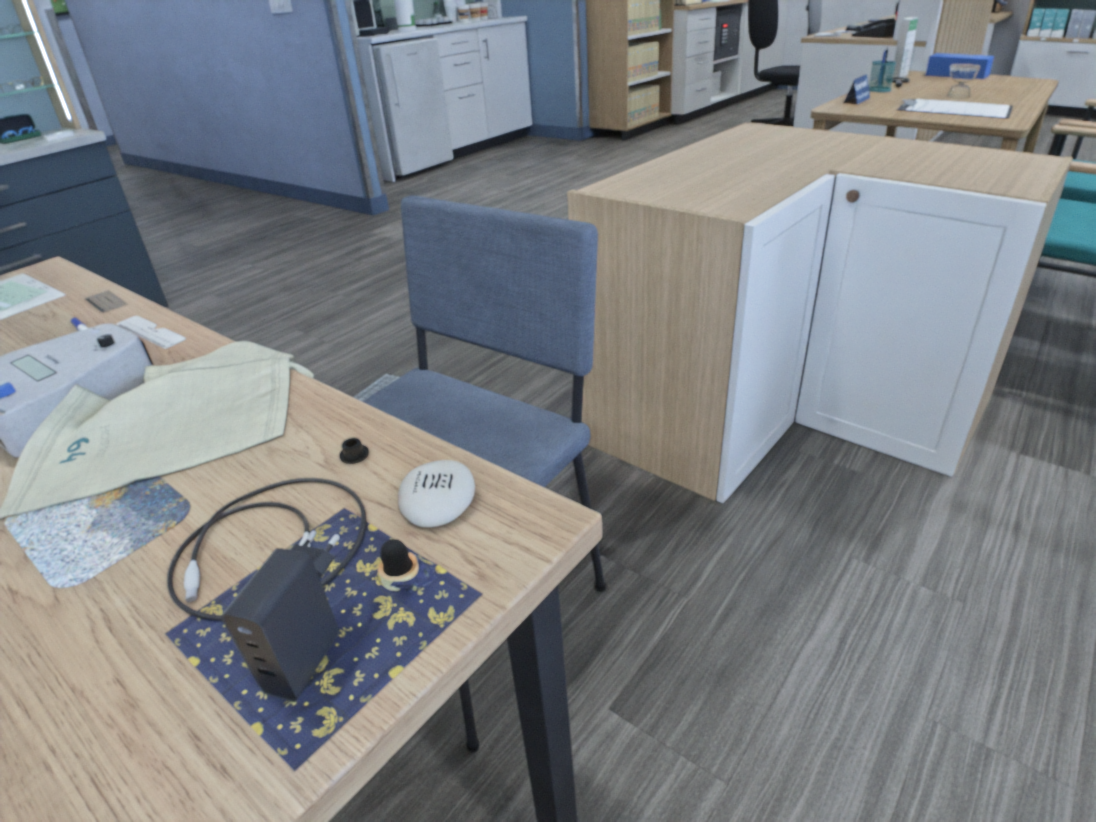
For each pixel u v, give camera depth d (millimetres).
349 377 2306
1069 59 5006
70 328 959
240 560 540
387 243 3458
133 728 417
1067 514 1544
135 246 2555
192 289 3107
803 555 1500
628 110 5053
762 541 1545
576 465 1220
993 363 1509
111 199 2434
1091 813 994
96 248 2445
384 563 495
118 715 425
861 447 1811
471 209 1119
